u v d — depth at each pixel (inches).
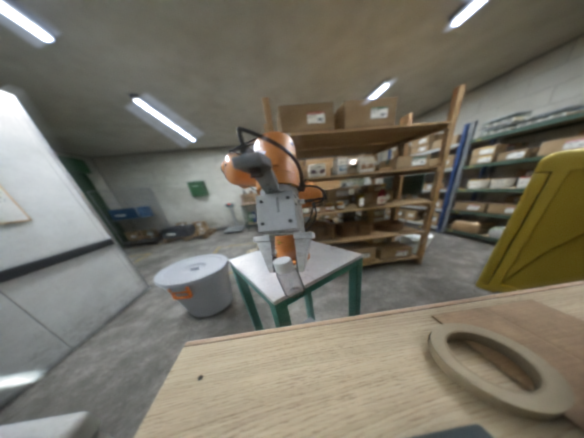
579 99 62.39
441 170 54.06
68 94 63.57
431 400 7.50
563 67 64.18
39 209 44.14
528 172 72.73
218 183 163.97
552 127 68.21
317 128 46.37
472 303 12.76
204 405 8.14
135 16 39.50
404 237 83.44
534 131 72.81
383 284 59.76
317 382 8.63
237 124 106.22
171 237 149.09
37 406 32.58
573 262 38.38
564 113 56.20
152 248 137.53
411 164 53.66
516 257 44.15
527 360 7.85
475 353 9.25
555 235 38.49
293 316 49.01
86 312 49.51
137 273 69.25
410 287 56.67
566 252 38.60
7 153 40.61
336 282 63.86
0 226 37.29
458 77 78.41
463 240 91.07
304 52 54.96
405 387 8.06
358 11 43.51
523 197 39.69
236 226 182.85
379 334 10.96
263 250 10.06
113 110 77.09
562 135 67.40
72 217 51.02
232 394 8.48
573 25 54.96
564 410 6.20
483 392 7.08
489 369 8.44
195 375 9.57
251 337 11.71
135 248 142.89
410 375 8.53
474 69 73.45
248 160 6.86
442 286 55.56
